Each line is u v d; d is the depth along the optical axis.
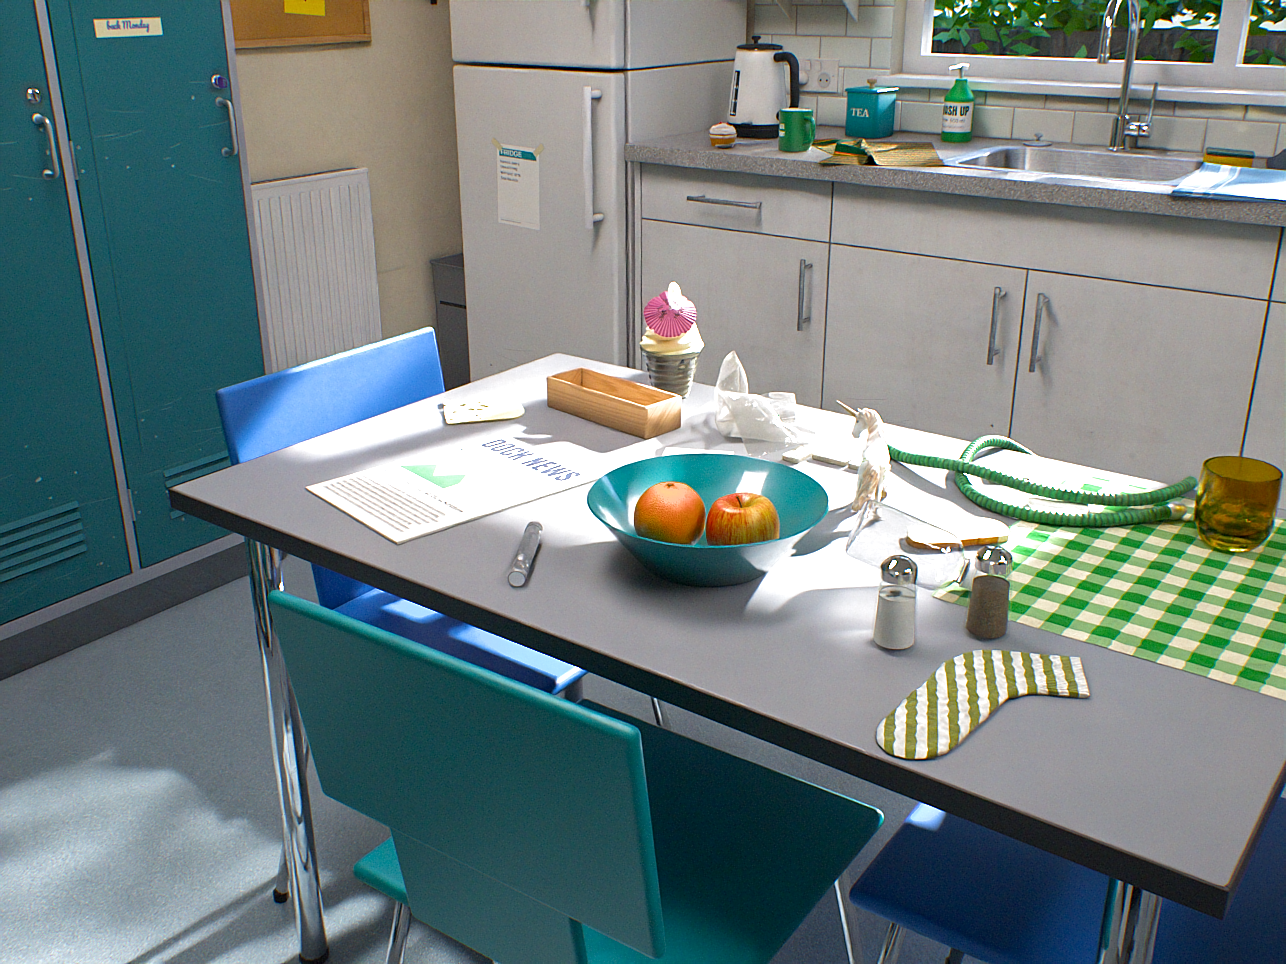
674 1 3.184
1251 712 1.048
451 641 1.730
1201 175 2.529
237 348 2.747
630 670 1.128
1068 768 0.975
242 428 1.682
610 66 3.056
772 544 1.205
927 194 2.717
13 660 2.518
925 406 2.873
